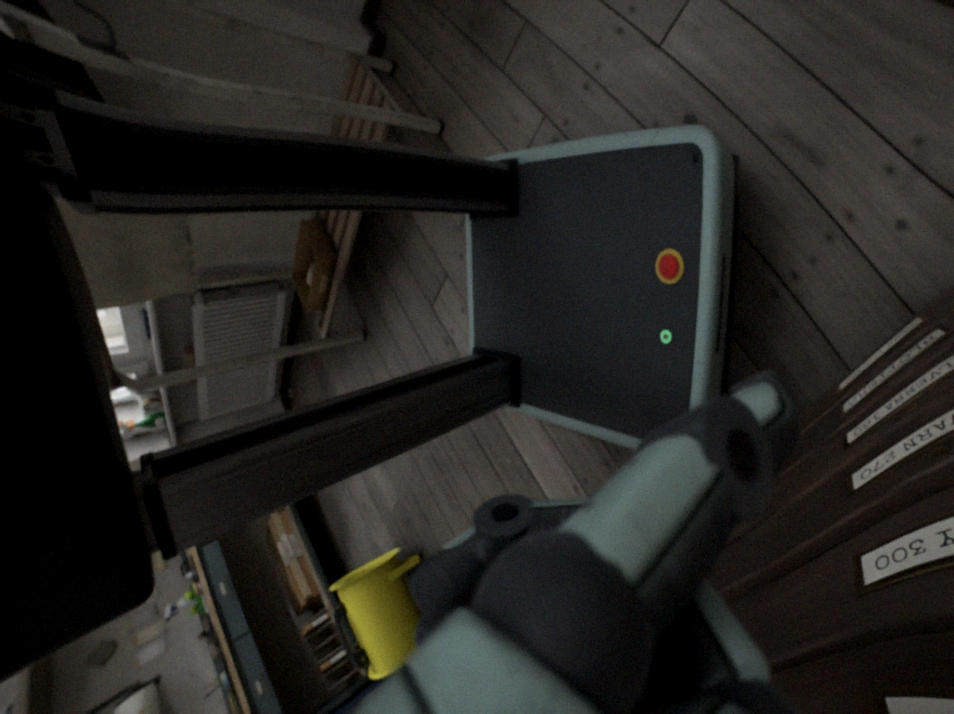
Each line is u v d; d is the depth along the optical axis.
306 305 1.558
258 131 0.418
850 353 0.662
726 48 0.707
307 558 2.424
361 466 0.597
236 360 1.354
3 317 0.266
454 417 0.744
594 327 0.730
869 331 0.635
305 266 1.620
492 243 0.855
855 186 0.612
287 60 1.216
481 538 0.079
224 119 1.204
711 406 0.057
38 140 0.292
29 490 0.283
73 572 0.307
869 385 0.468
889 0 0.541
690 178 0.575
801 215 0.682
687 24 0.744
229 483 0.440
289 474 0.505
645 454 0.057
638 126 0.862
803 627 0.236
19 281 0.269
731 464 0.055
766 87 0.676
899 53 0.542
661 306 0.641
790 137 0.668
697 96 0.765
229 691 1.797
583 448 1.114
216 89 0.739
